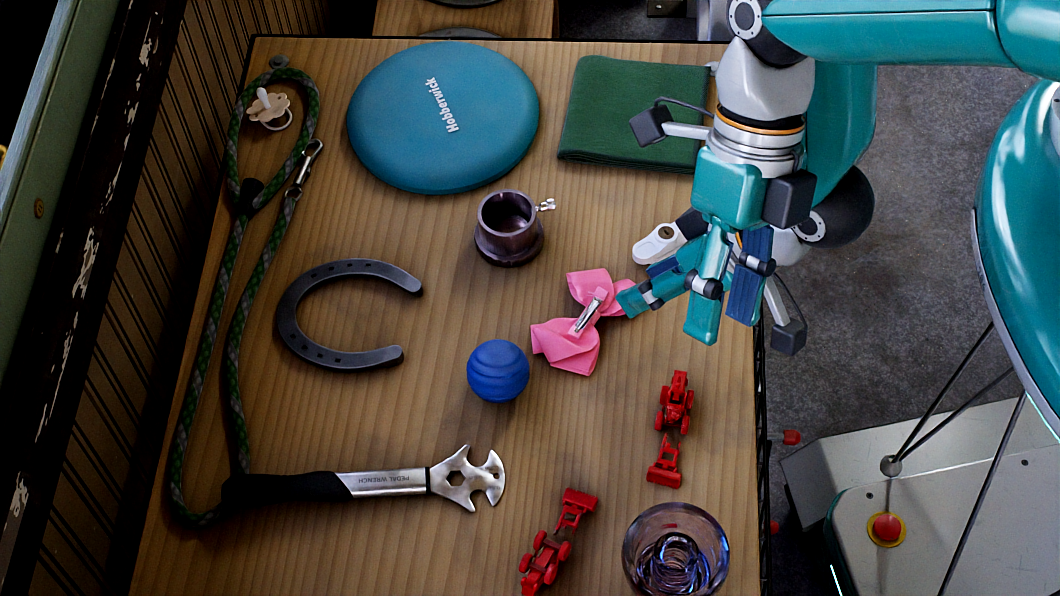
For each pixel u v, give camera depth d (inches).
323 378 53.79
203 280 56.48
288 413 53.01
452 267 56.41
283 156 59.86
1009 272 46.85
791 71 37.89
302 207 58.33
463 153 58.46
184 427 52.32
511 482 51.12
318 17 85.91
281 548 50.02
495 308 55.27
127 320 54.72
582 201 58.00
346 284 56.14
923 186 90.44
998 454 55.49
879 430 73.97
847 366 83.35
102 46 48.98
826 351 83.96
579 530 50.00
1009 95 94.36
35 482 40.93
